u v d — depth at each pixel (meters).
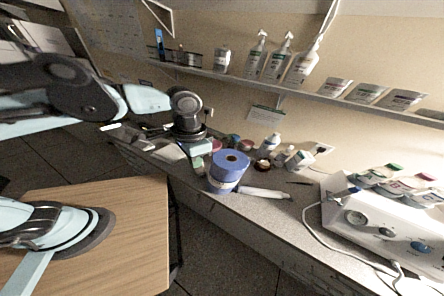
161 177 0.607
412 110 0.457
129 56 0.987
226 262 0.898
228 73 0.596
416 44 0.373
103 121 0.135
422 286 0.366
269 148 0.713
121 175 1.368
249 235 0.710
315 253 0.394
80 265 0.331
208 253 0.924
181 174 0.577
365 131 0.562
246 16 0.515
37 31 0.984
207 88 0.823
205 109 0.922
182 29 0.668
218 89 0.789
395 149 0.551
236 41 0.585
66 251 0.322
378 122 0.522
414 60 0.391
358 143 0.604
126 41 0.905
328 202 0.508
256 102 0.719
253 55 0.488
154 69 0.945
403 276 0.379
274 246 0.618
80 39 1.133
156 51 0.704
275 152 0.883
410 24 0.358
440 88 0.400
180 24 0.657
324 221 0.463
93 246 0.358
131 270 0.338
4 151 1.396
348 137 0.609
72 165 1.379
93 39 1.067
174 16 0.647
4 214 0.203
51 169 1.300
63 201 0.453
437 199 0.393
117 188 0.526
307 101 0.598
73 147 1.607
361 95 0.404
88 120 0.126
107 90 0.115
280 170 0.711
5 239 0.218
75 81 0.093
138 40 0.848
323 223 0.461
